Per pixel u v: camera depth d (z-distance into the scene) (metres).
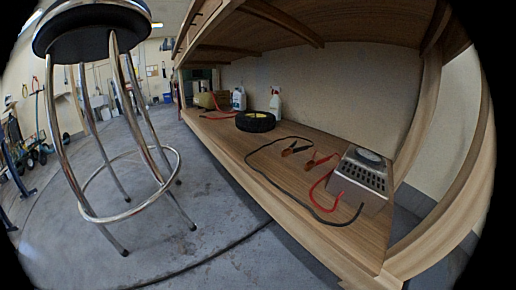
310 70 0.691
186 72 1.499
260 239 0.389
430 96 0.172
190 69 1.510
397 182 0.365
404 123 0.337
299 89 0.812
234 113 1.150
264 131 0.699
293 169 0.408
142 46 3.041
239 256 0.335
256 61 1.056
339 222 0.220
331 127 0.701
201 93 1.243
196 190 0.602
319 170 0.396
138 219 0.410
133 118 0.220
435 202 0.192
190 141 1.127
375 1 0.102
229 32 0.504
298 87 0.813
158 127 1.567
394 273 0.083
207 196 0.571
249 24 0.420
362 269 0.126
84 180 0.537
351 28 0.283
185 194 0.573
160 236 0.366
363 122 0.525
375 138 0.486
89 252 0.201
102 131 1.647
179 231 0.399
